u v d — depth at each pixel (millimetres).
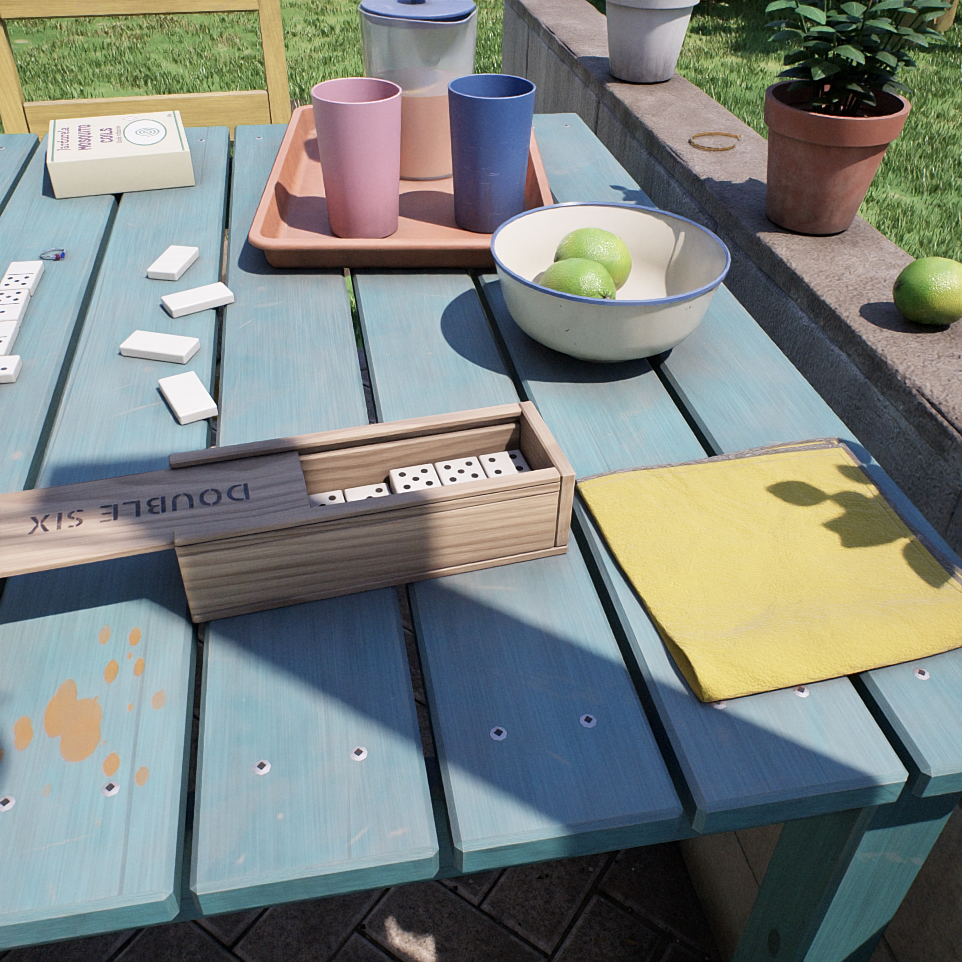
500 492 459
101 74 3827
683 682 431
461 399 614
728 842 1010
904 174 3108
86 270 754
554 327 606
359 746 400
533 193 854
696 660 427
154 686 423
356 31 4513
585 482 538
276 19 1346
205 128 1035
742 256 847
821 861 519
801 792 388
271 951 1062
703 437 594
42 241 795
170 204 863
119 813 373
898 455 643
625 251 662
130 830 367
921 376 630
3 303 690
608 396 620
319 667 434
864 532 505
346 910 1102
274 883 355
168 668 431
